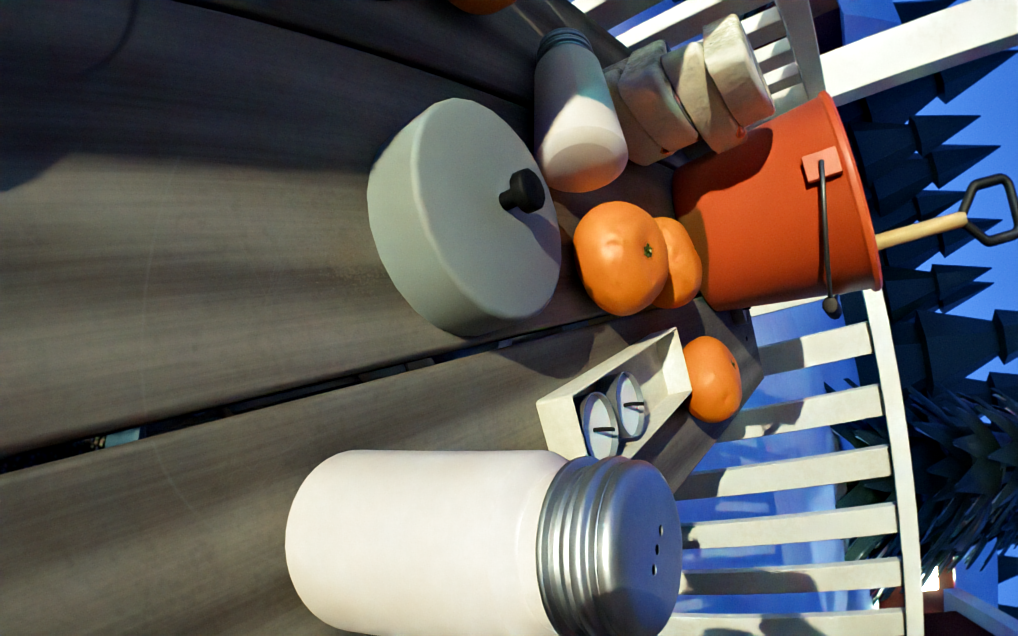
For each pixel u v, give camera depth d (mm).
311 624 147
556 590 96
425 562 110
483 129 224
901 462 922
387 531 120
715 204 493
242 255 156
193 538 126
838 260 441
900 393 914
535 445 259
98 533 106
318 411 168
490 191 216
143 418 123
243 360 150
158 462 123
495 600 100
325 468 153
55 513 99
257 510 143
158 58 139
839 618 1041
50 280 107
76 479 105
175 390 131
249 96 166
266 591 139
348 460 152
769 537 1131
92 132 120
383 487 130
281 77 178
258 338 155
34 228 105
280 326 163
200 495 130
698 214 505
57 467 102
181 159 143
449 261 191
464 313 208
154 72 137
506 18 329
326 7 201
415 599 113
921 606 907
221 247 150
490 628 104
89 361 113
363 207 201
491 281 207
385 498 126
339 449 171
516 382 257
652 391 381
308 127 185
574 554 93
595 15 567
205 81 152
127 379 121
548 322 291
